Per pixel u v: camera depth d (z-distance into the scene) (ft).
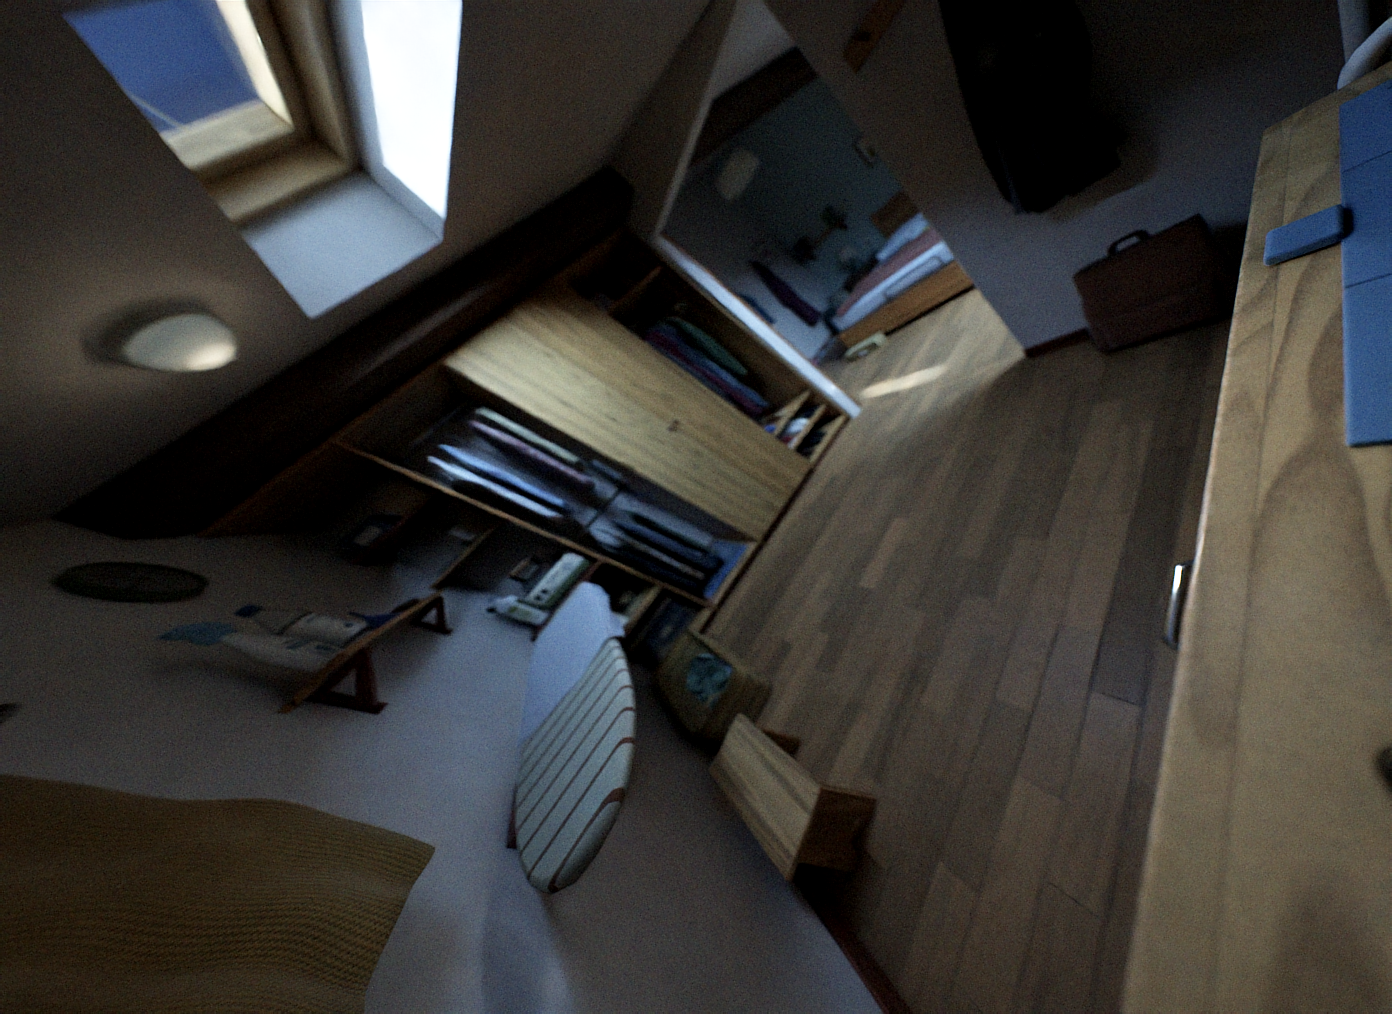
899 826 2.410
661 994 1.454
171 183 1.390
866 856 2.425
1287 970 0.358
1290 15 2.154
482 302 4.173
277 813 1.244
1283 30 2.201
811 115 9.683
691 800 2.839
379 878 1.194
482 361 4.495
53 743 1.365
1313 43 2.199
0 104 0.956
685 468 5.686
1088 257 3.575
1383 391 0.580
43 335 1.535
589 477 6.926
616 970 1.466
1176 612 0.748
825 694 3.502
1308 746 0.429
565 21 2.104
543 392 4.798
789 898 2.284
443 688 2.817
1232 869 0.411
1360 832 0.377
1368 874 0.361
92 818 1.016
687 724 3.863
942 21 2.552
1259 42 2.264
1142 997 0.398
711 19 3.151
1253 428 0.680
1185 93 2.533
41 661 1.642
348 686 2.370
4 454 1.911
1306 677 0.461
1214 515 0.634
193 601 2.503
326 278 2.886
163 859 1.001
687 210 11.571
